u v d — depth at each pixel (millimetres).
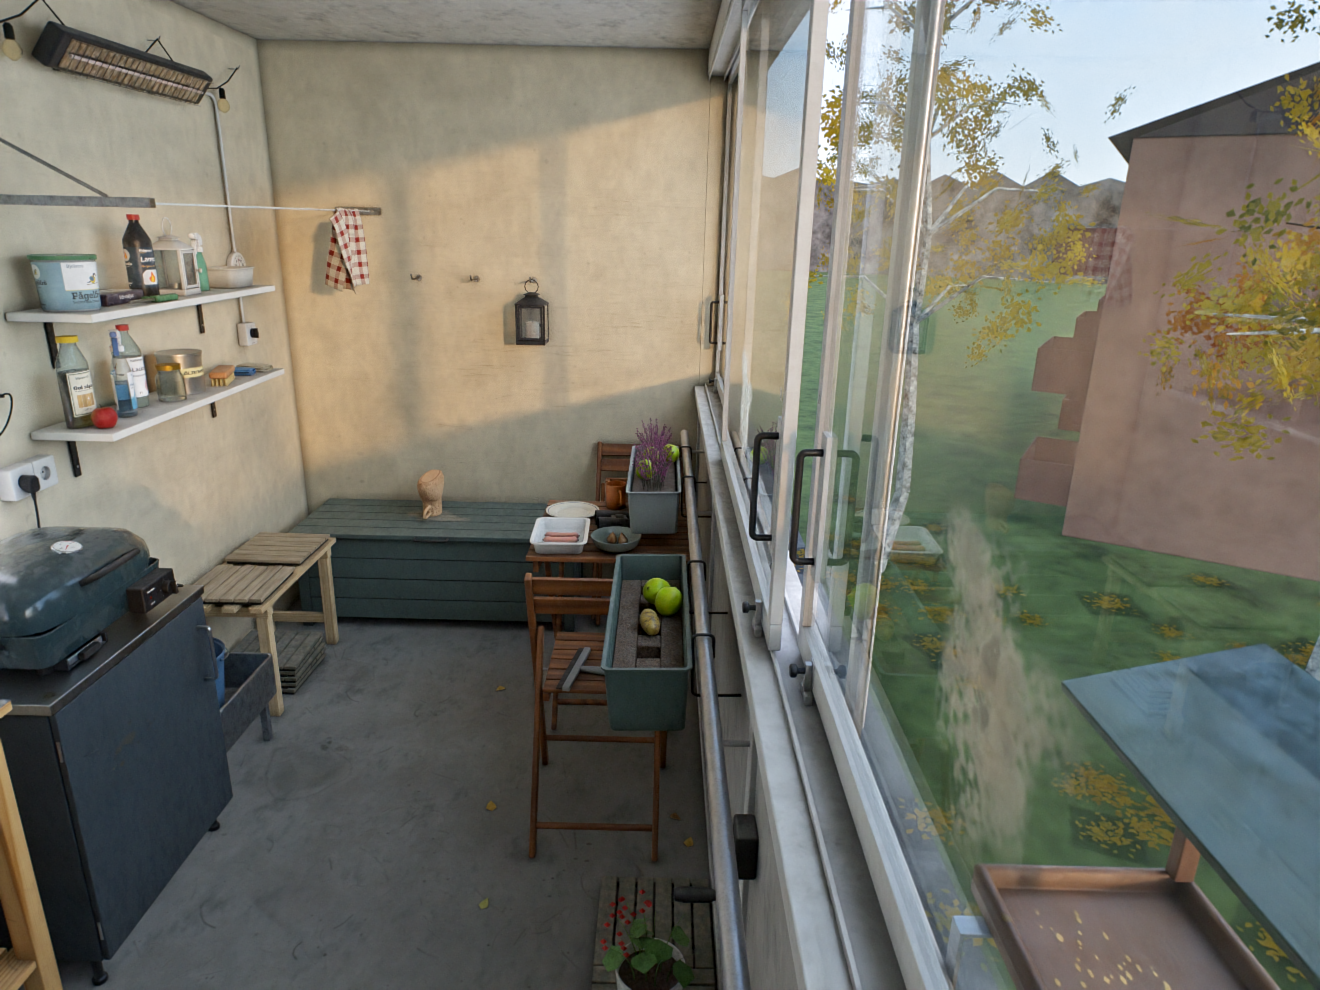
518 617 3802
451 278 3831
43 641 1814
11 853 1692
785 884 986
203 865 2406
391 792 2728
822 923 924
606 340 3909
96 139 2564
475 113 3619
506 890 2341
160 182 2894
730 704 2087
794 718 1307
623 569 2251
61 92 2411
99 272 2592
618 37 3342
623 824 2462
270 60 3566
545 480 4120
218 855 2444
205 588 3028
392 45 3543
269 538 3507
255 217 3573
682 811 2671
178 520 3053
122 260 2701
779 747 1234
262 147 3620
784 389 1355
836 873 996
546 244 3781
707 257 3790
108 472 2658
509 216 3746
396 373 3967
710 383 3808
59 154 2409
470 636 3756
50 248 2383
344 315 3888
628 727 1724
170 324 2974
